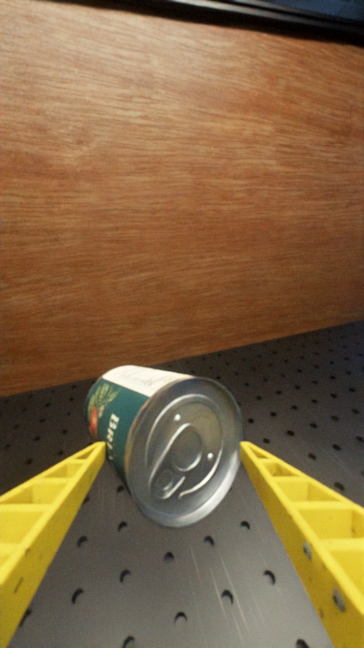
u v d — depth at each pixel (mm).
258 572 257
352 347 677
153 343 637
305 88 510
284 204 596
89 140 438
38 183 440
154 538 291
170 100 450
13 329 522
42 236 473
